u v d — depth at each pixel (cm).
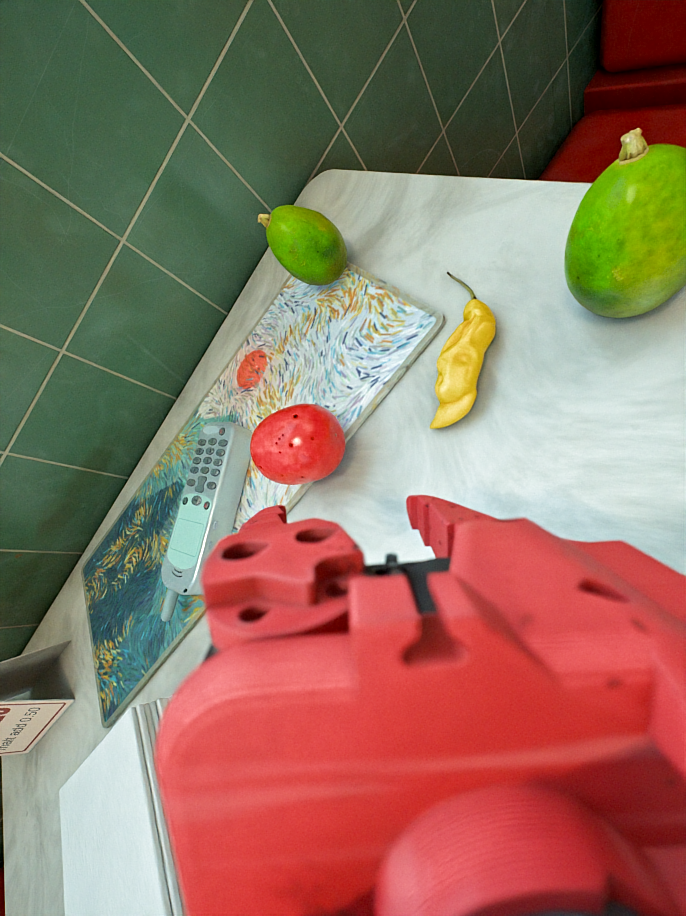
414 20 35.7
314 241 25.2
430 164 44.8
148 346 35.7
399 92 38.2
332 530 5.3
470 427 20.1
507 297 21.0
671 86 47.9
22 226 26.6
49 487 36.7
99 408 35.8
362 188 31.2
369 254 28.5
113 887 19.1
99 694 32.3
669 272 13.8
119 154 27.8
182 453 35.3
